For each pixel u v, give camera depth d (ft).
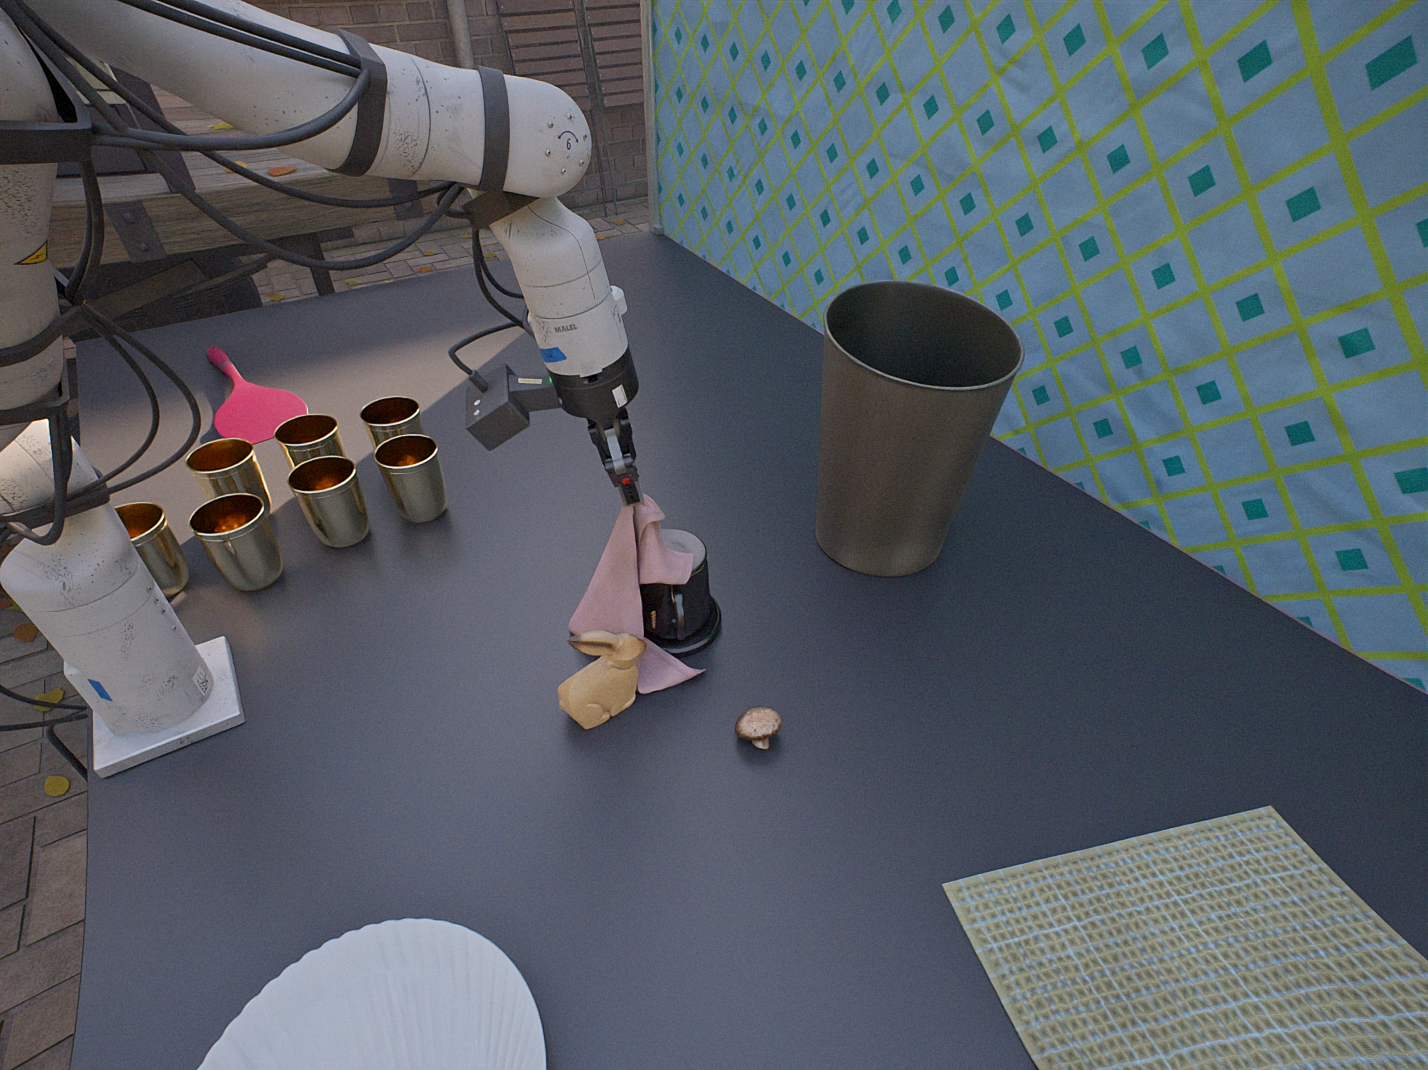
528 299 2.047
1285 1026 2.035
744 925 2.203
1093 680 2.867
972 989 2.084
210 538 2.982
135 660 2.457
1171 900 2.256
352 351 4.807
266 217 5.405
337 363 4.690
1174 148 2.905
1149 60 2.886
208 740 2.673
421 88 1.545
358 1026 2.001
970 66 3.503
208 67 1.347
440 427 4.164
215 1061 1.901
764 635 3.024
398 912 2.234
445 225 14.194
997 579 3.270
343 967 2.083
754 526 3.536
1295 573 3.041
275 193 5.354
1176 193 2.948
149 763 2.607
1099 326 3.384
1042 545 3.435
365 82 1.417
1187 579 3.273
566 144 1.755
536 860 2.345
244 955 2.151
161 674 2.540
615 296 2.318
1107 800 2.502
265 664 2.924
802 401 4.383
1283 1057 1.988
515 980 2.016
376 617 3.104
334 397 4.391
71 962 4.809
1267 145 2.672
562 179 1.794
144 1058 1.988
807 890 2.277
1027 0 3.193
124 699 2.519
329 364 4.680
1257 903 2.255
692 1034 2.002
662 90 5.695
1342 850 2.390
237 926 2.209
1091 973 2.108
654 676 2.841
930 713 2.749
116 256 5.119
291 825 2.436
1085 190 3.240
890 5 3.761
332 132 1.461
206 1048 1.993
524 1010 1.968
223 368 4.461
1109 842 2.395
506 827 2.425
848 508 3.091
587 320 2.056
